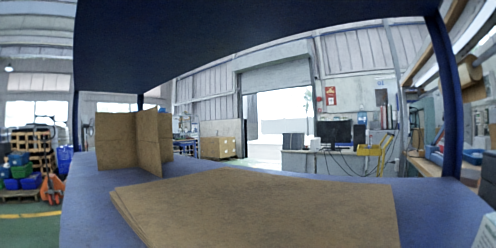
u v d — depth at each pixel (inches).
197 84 325.90
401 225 5.21
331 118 168.67
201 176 14.54
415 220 5.07
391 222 4.89
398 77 50.71
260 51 210.08
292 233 5.82
